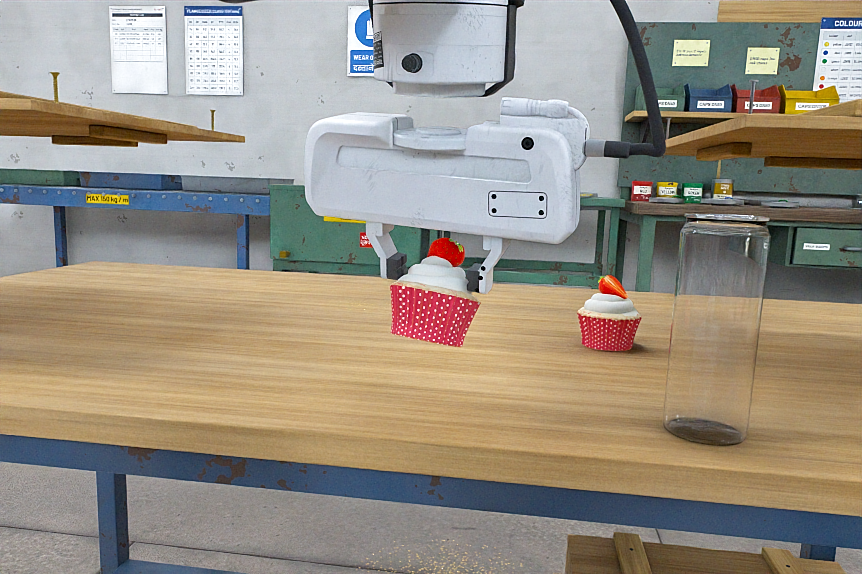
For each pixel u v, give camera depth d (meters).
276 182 2.974
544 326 0.839
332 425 0.474
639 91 2.880
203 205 2.840
